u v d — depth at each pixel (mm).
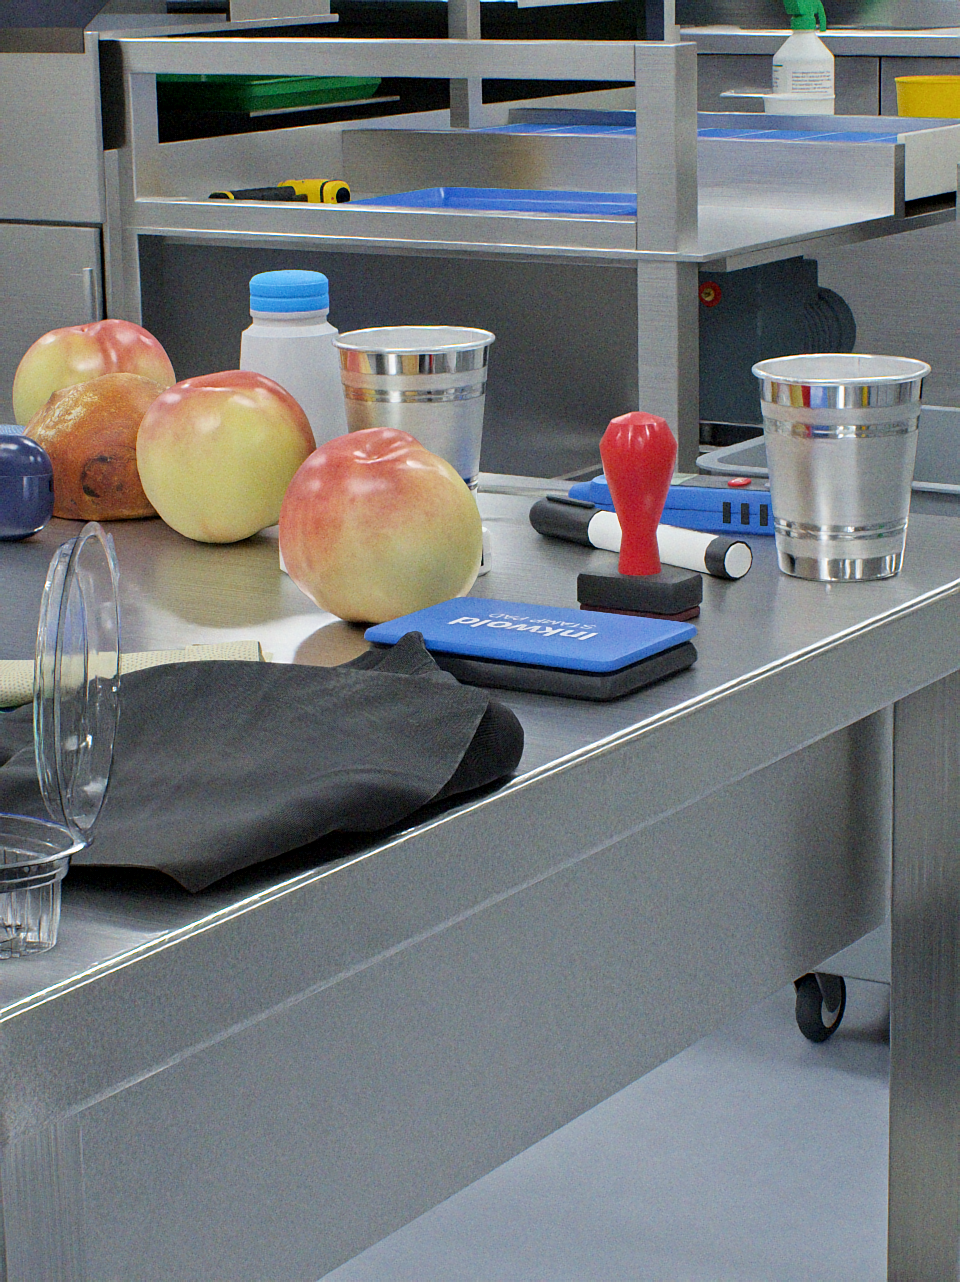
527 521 1495
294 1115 1103
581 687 1160
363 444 1277
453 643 1187
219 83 4334
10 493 1459
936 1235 1500
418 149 4121
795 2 4522
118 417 1513
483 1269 2771
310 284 1538
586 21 4882
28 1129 862
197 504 1430
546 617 1223
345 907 980
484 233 3541
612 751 1110
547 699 1165
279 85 4373
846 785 1450
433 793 1001
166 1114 1041
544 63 3455
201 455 1424
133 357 1633
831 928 1453
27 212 3847
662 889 1312
